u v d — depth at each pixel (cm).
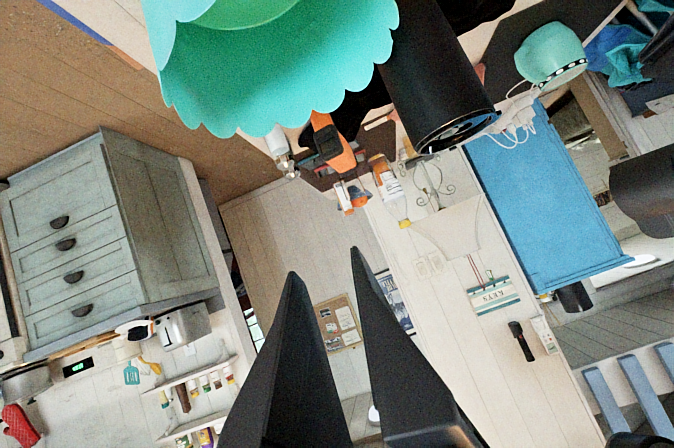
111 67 124.4
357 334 291.8
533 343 161.4
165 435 180.3
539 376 159.5
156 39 20.5
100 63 120.9
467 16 44.3
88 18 28.3
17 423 193.8
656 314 224.3
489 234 170.2
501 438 159.5
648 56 27.1
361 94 54.0
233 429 10.8
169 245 165.2
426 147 33.4
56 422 202.3
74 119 142.7
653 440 76.4
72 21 51.4
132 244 142.2
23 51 105.8
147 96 146.2
